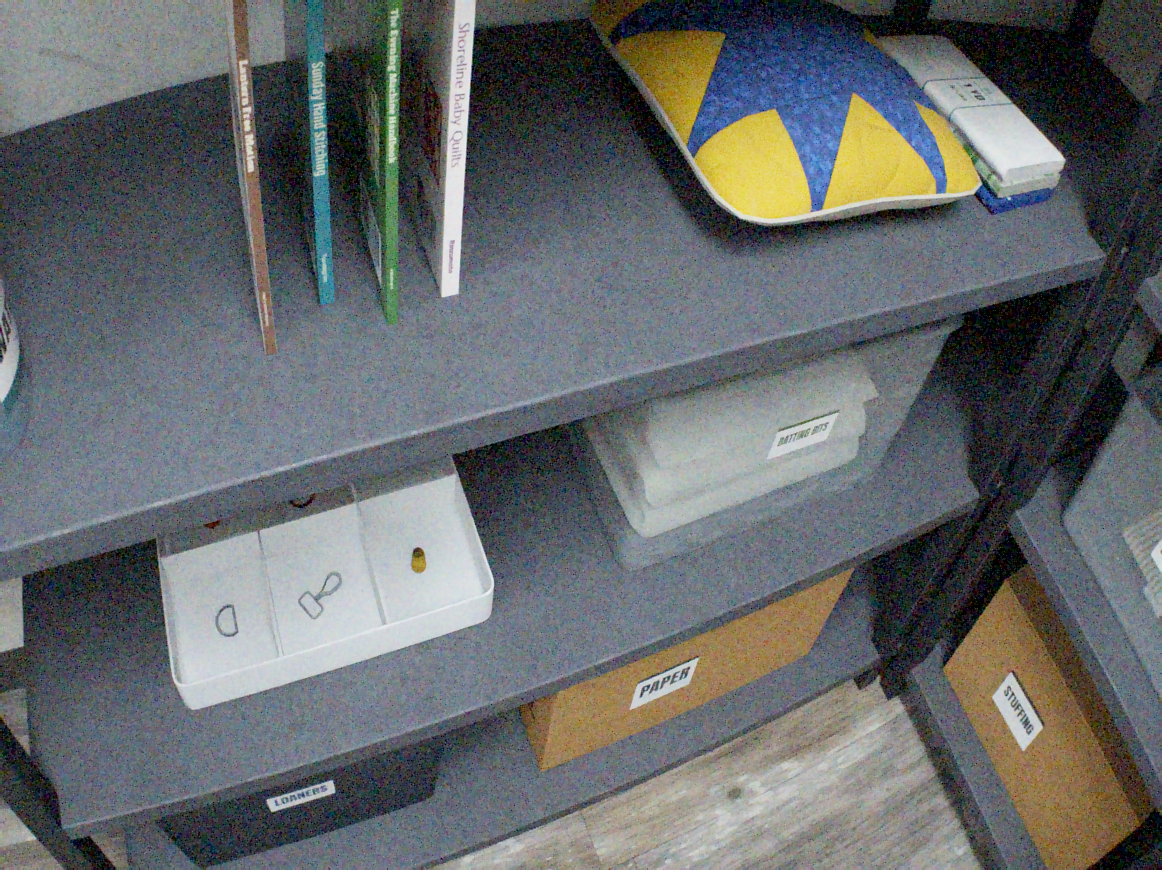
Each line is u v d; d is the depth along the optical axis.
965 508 1.165
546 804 1.230
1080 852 1.153
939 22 1.167
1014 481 1.148
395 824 1.177
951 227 0.838
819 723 1.471
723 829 1.341
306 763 0.829
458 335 0.647
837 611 1.488
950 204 0.864
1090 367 0.982
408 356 0.628
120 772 0.778
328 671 0.889
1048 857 1.225
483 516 1.031
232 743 0.824
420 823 1.185
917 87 0.823
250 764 0.815
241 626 0.898
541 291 0.686
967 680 1.381
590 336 0.665
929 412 1.242
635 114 0.854
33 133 0.733
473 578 0.979
